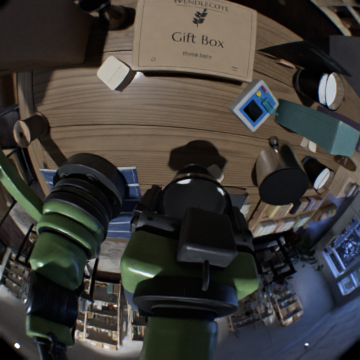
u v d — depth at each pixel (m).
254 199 0.418
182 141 0.294
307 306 2.283
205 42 0.145
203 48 0.150
